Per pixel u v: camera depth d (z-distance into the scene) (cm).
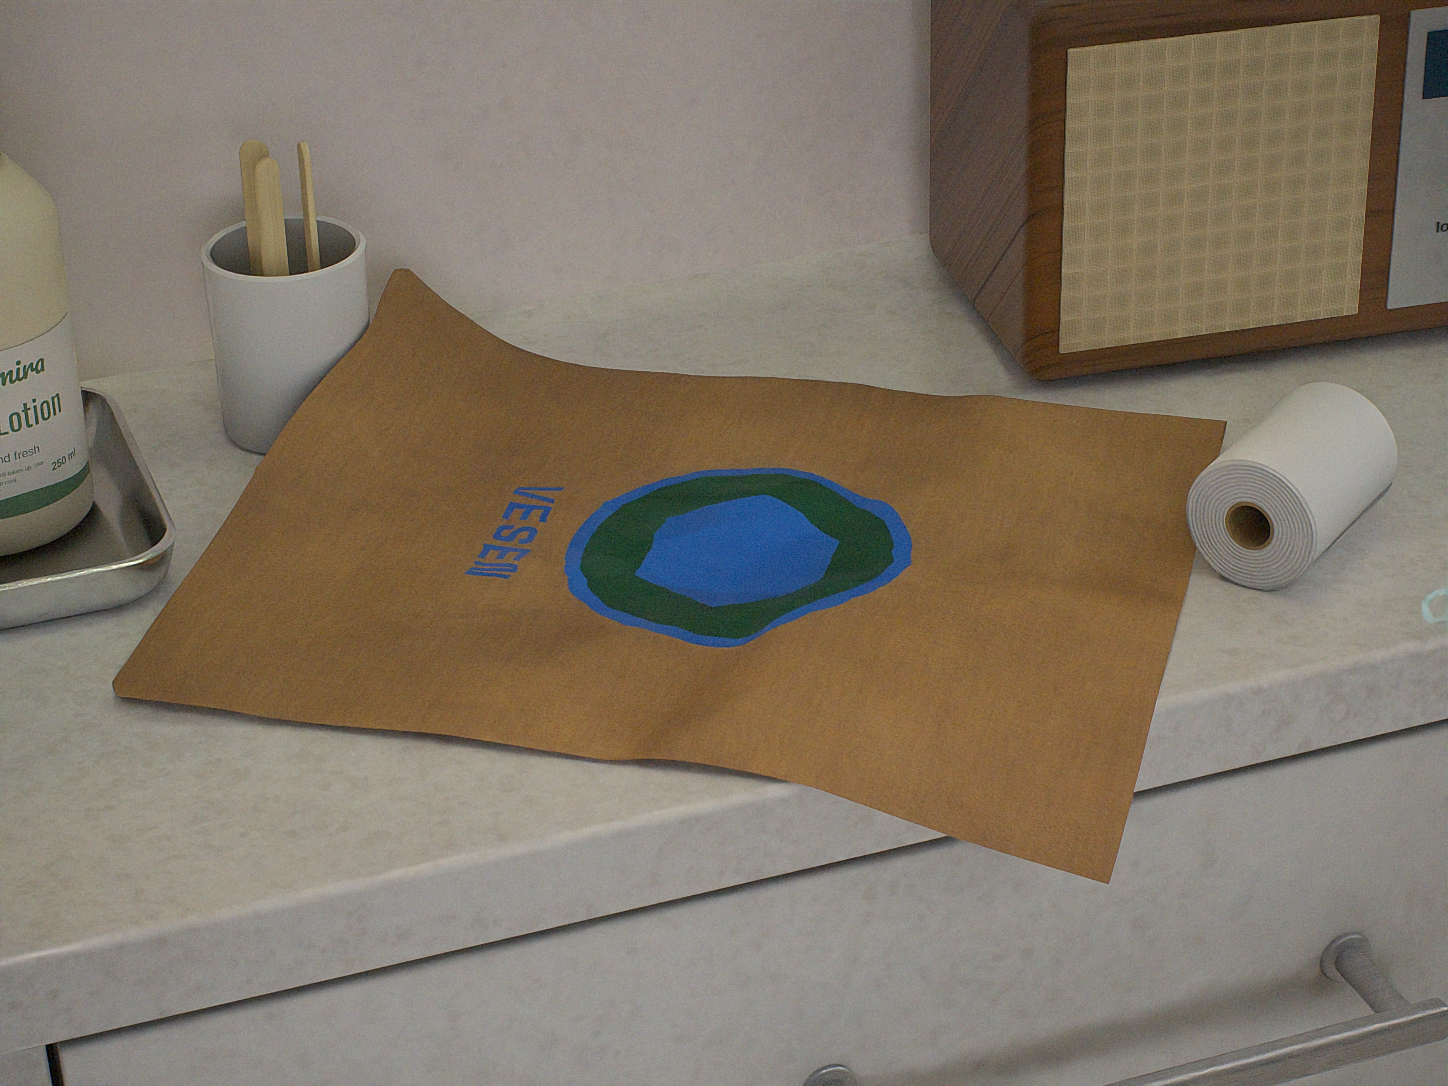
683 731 84.5
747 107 108.8
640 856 82.7
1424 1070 97.1
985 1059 90.6
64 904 79.6
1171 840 89.4
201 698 87.0
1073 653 88.2
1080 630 89.2
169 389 104.3
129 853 81.4
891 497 95.8
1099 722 85.7
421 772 84.4
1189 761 87.7
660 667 88.1
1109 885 89.3
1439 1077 97.5
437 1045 83.7
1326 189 101.0
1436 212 102.5
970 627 88.9
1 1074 79.7
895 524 94.3
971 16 102.1
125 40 100.3
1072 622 89.5
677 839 82.9
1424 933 94.5
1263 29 97.9
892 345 105.8
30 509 93.4
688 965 85.4
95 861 81.2
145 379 104.9
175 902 79.6
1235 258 101.4
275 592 91.9
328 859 81.0
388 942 81.2
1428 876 93.5
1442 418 100.4
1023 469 96.6
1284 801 90.2
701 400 101.5
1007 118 100.0
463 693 86.5
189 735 86.2
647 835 82.5
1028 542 93.5
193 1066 81.3
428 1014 83.2
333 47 102.7
